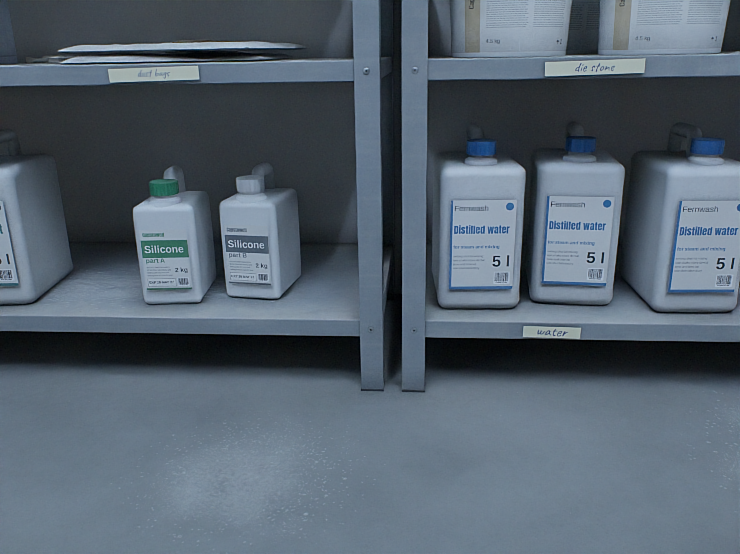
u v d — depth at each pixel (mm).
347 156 1420
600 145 1374
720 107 1333
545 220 1049
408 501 815
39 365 1191
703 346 1220
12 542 758
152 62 983
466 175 1007
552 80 1341
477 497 820
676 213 994
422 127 943
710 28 927
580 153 1032
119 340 1290
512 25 929
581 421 983
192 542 753
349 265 1314
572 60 903
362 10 901
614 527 765
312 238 1483
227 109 1408
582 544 740
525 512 792
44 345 1273
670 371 1128
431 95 1368
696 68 895
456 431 962
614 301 1104
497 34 938
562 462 886
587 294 1075
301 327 1058
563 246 1052
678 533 754
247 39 1360
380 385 1076
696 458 890
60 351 1246
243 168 1445
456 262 1043
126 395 1081
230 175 1452
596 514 787
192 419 1006
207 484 854
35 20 1380
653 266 1046
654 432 951
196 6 1348
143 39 1376
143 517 795
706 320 1022
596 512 790
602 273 1055
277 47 1079
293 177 1443
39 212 1156
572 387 1081
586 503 806
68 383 1124
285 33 1351
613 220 1033
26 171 1115
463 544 743
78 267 1331
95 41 1384
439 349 1227
